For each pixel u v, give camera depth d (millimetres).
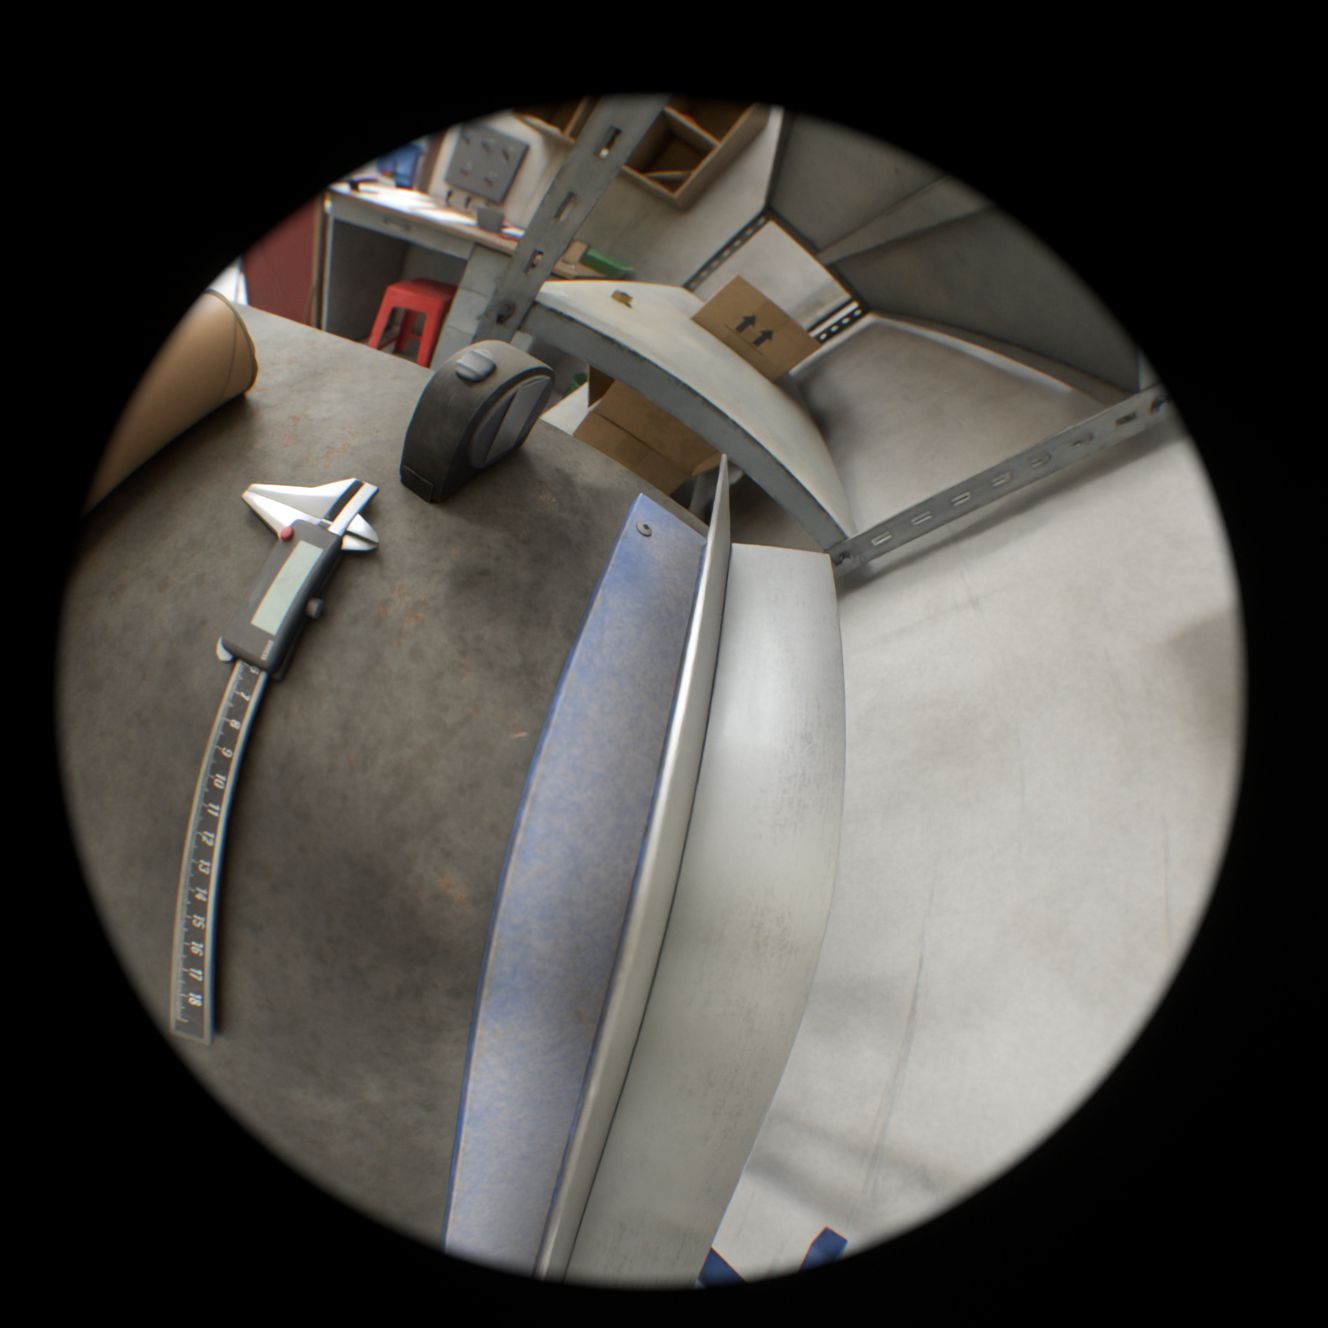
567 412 679
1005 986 89
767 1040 89
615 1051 62
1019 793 147
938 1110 65
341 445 103
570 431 665
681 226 569
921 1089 83
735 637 179
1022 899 112
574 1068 88
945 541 265
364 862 86
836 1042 155
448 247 404
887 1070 110
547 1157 58
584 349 190
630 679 158
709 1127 67
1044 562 161
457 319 677
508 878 107
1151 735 66
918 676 260
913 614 283
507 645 140
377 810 95
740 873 127
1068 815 107
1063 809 112
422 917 92
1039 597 164
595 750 140
